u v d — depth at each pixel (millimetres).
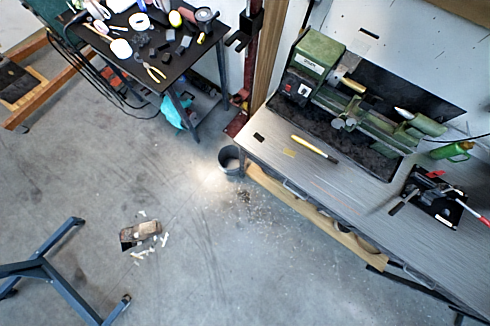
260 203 1635
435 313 1403
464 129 801
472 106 720
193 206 1619
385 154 804
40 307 1380
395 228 728
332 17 773
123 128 1840
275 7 886
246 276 1461
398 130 696
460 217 736
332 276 1469
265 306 1402
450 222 730
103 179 1681
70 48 1370
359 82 746
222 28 1098
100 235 1537
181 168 1723
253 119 868
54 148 1766
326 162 808
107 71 1866
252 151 819
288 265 1489
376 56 787
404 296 1434
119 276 1449
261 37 1070
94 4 1024
